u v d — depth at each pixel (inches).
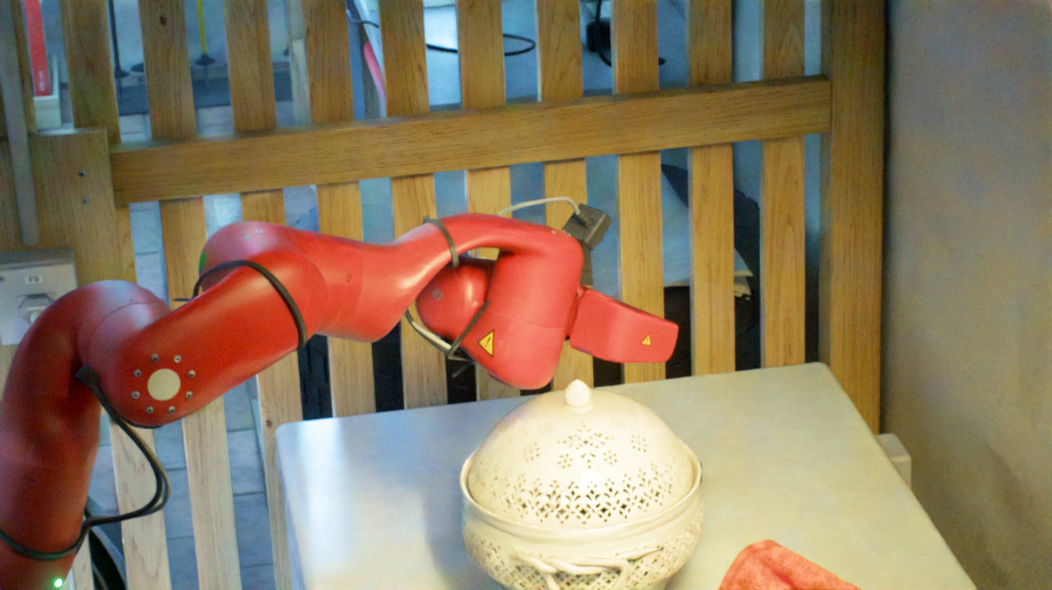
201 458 115.21
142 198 108.81
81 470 84.30
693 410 109.88
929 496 114.32
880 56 112.21
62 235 108.12
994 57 99.42
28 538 84.03
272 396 114.64
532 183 135.13
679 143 112.18
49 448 83.36
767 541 92.61
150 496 115.50
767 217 115.50
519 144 110.88
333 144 109.38
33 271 106.34
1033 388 98.94
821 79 112.50
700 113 111.80
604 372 118.53
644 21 110.83
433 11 153.66
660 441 92.79
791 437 107.28
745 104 112.01
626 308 93.64
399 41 109.23
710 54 111.96
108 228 108.36
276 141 108.88
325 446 108.19
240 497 176.38
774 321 117.62
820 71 113.93
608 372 118.59
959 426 109.02
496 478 92.41
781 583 93.00
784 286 117.01
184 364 81.50
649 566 91.75
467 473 95.08
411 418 110.24
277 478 116.27
